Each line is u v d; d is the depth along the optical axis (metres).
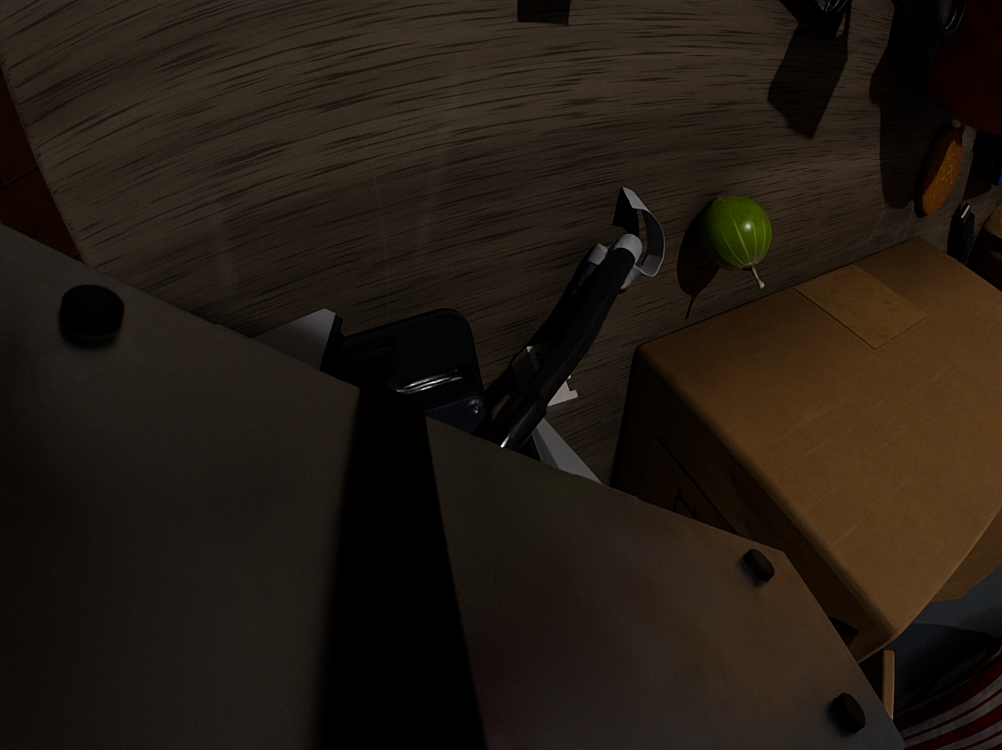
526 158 0.104
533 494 0.054
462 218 0.108
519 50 0.088
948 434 0.116
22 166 0.590
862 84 0.126
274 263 0.096
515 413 0.092
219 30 0.065
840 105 0.129
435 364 0.110
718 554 0.068
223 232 0.087
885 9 0.109
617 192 0.120
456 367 0.110
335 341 0.091
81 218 0.072
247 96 0.074
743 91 0.113
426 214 0.104
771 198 0.143
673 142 0.116
